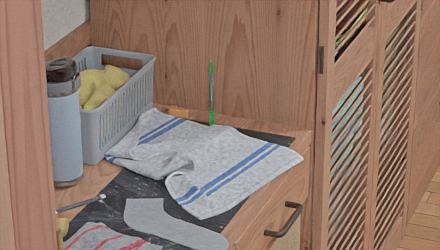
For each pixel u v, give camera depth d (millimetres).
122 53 2790
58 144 2443
